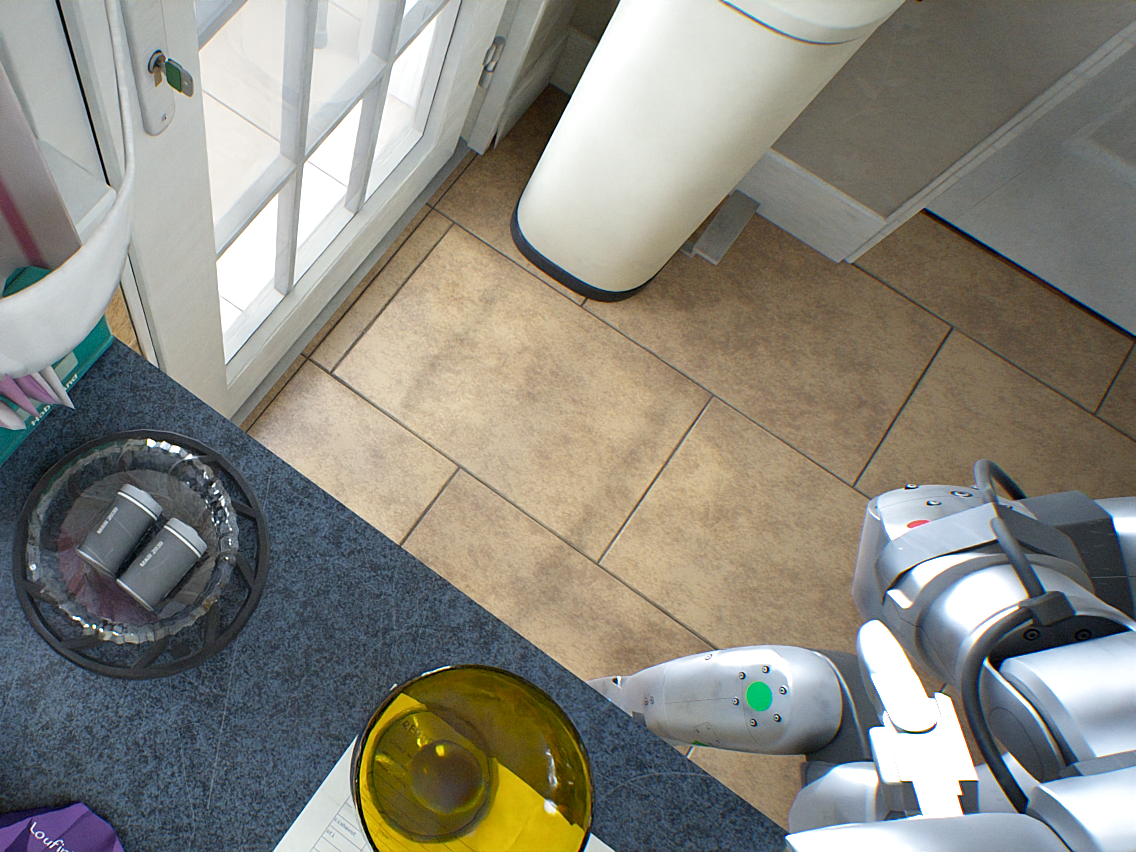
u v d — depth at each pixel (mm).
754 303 1569
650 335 1549
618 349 1541
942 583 346
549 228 1475
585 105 1243
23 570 487
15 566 486
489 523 1456
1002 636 308
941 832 258
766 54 997
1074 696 274
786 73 1010
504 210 1608
